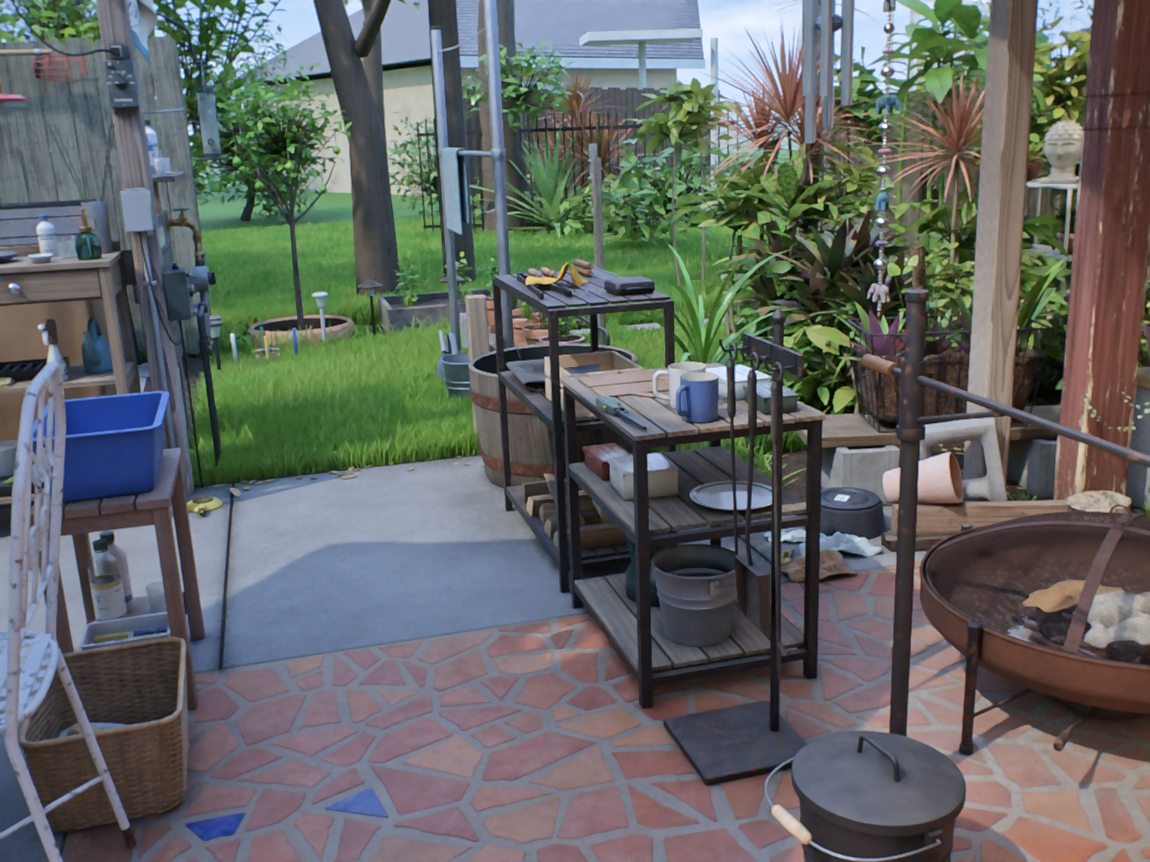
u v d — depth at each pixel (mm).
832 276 4702
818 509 2400
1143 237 3164
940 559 2416
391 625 2862
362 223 7821
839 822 1597
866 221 4758
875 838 1588
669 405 2466
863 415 3835
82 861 1961
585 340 5951
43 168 6080
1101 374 3241
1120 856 1869
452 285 5701
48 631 1841
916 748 1741
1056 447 3564
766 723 2296
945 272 4393
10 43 5893
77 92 6036
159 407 2501
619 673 2564
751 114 5684
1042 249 5520
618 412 2370
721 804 2057
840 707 2381
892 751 1725
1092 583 2106
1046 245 5906
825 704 2395
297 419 4579
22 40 7782
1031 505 3192
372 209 7785
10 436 4104
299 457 4217
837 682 2485
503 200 4318
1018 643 2061
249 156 6696
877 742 1757
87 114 6075
